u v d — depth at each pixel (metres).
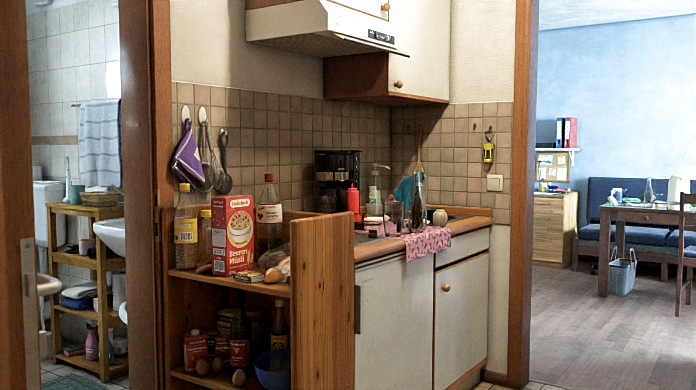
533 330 3.875
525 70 2.798
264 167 2.417
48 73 3.612
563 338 3.714
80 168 3.306
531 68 2.820
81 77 3.413
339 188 2.535
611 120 6.028
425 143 3.133
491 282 2.978
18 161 0.753
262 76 2.390
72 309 3.141
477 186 2.981
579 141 6.220
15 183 0.751
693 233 5.336
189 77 2.084
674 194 4.404
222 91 2.208
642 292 4.903
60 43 3.515
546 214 5.880
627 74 5.916
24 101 0.755
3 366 0.767
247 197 1.927
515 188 2.861
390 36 2.424
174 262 2.008
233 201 1.874
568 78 6.242
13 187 0.750
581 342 3.638
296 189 2.594
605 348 3.530
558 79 6.301
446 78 2.995
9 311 0.753
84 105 3.253
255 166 2.375
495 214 2.937
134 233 2.048
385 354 2.148
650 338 3.719
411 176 2.979
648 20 5.779
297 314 1.672
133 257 2.060
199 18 2.109
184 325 2.057
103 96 3.303
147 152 1.978
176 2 2.023
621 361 3.316
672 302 4.587
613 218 4.665
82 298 3.159
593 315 4.226
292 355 1.681
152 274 2.006
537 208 5.928
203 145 2.144
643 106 5.853
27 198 0.764
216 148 2.197
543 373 3.137
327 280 1.783
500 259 2.943
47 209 3.188
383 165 3.194
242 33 2.287
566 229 5.895
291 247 1.657
